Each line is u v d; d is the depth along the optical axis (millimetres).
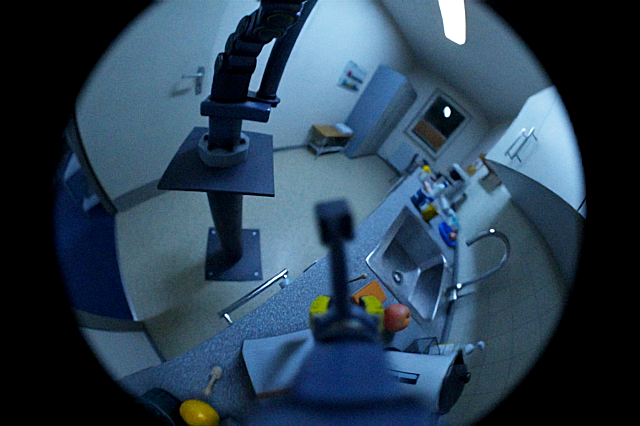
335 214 89
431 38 821
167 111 605
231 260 1014
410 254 803
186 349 515
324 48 1081
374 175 2879
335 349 55
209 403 83
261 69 976
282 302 291
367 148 2946
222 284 927
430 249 713
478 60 530
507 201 505
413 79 2242
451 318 394
